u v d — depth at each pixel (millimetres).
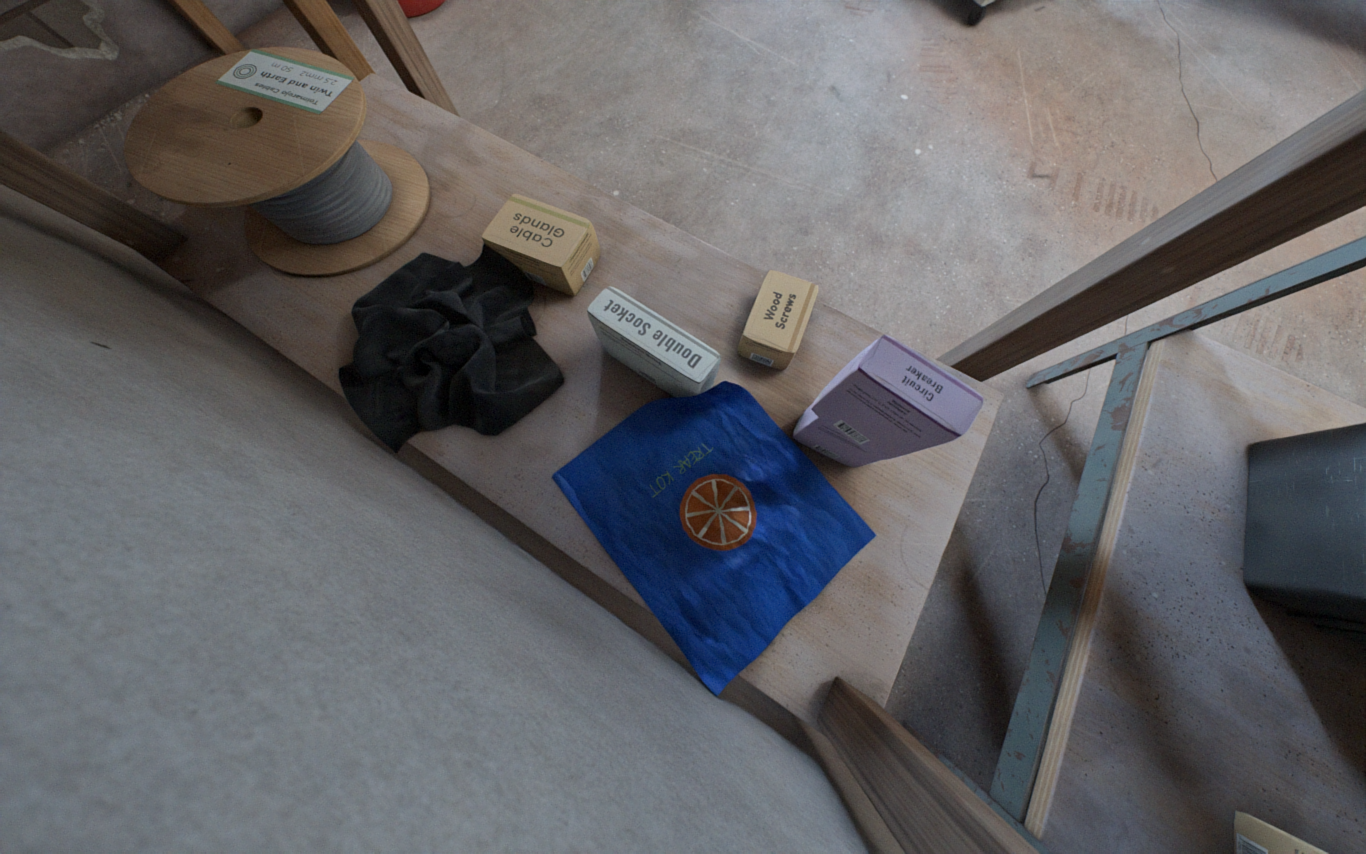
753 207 791
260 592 152
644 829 157
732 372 453
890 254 757
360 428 451
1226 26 1006
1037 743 358
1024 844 189
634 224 520
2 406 161
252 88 422
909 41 968
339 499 262
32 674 92
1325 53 976
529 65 919
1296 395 453
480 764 140
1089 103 905
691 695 314
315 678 133
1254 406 448
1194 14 1021
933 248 764
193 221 511
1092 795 331
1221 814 328
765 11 998
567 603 337
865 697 335
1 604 100
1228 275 753
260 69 432
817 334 470
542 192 536
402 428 424
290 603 156
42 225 442
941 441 244
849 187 812
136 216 456
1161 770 337
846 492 410
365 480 320
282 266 482
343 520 240
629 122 863
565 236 439
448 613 215
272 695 119
